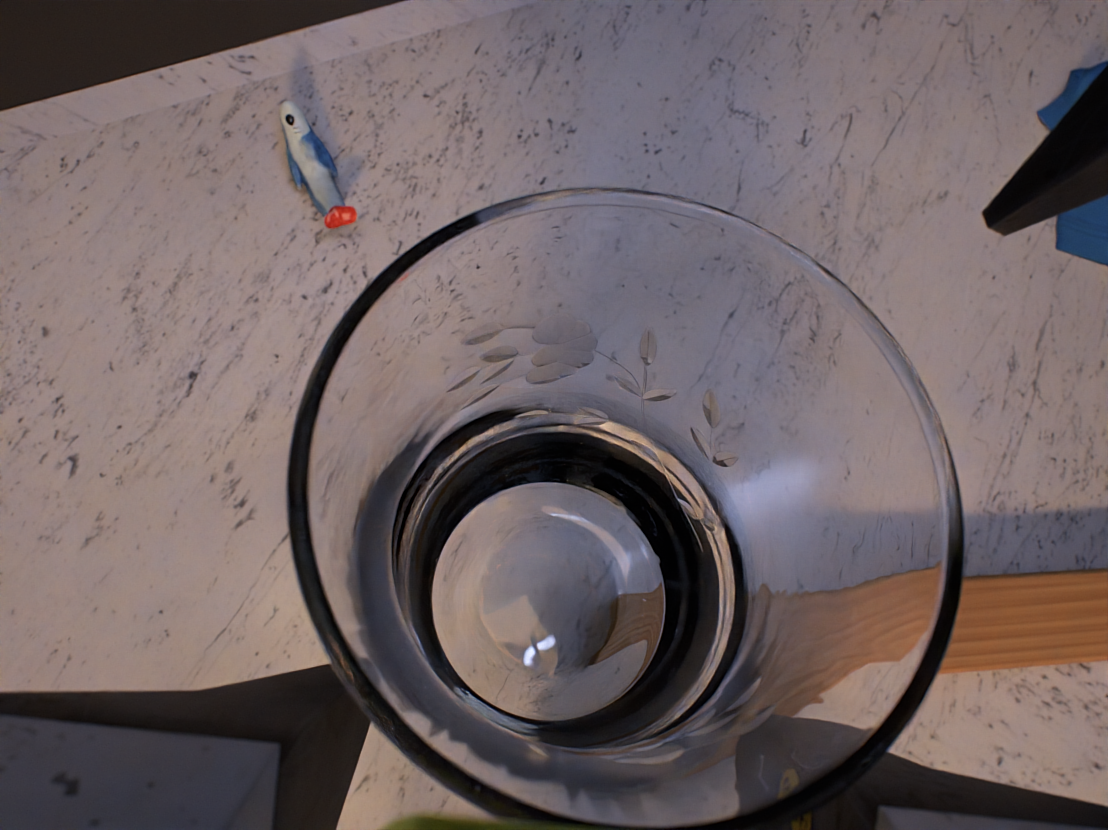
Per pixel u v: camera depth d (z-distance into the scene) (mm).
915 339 398
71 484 313
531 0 426
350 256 362
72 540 307
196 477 322
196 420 329
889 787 90
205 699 94
